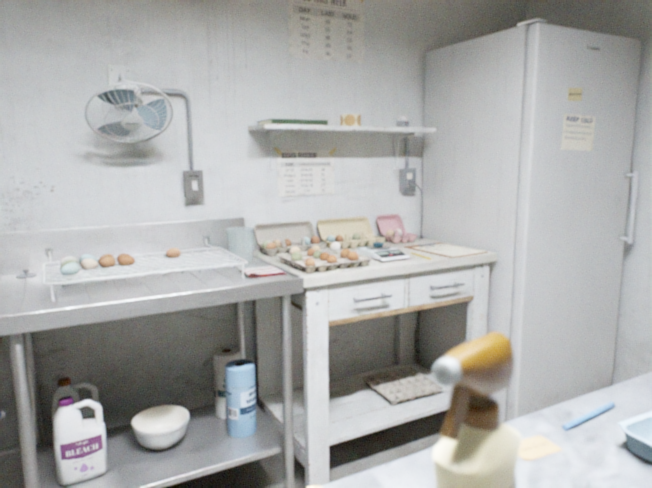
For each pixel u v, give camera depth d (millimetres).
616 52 2292
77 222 2015
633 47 2343
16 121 1873
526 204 2167
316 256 2035
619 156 2407
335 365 2692
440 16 2696
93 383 2129
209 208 2256
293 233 2441
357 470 2213
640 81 2445
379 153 2636
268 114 2324
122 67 2005
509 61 2180
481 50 2311
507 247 2276
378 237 2538
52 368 2047
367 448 2379
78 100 1957
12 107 1861
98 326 2107
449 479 425
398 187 2723
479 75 2334
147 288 1706
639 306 2541
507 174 2241
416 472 704
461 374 405
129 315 1555
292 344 2551
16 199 1907
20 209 1917
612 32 2544
